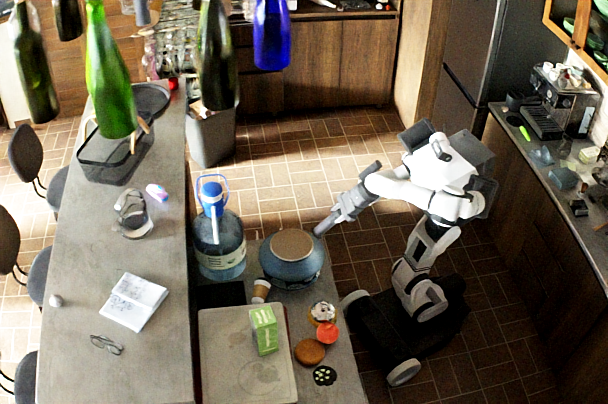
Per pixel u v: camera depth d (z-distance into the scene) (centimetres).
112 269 186.8
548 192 262.6
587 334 233.9
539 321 283.7
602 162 279.6
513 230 310.9
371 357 289.9
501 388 271.4
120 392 151.2
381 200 381.8
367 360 288.5
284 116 456.1
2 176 400.4
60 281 181.8
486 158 200.9
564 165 275.2
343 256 343.9
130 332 167.7
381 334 279.4
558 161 278.1
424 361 287.2
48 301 174.9
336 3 397.8
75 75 430.2
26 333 292.3
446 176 198.5
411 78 399.3
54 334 164.9
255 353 187.1
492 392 270.0
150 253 192.8
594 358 222.1
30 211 370.4
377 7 390.1
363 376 281.1
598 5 220.3
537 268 284.4
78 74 430.3
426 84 384.0
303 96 436.2
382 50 414.9
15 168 249.1
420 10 357.2
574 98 268.5
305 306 206.6
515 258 311.0
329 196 384.3
